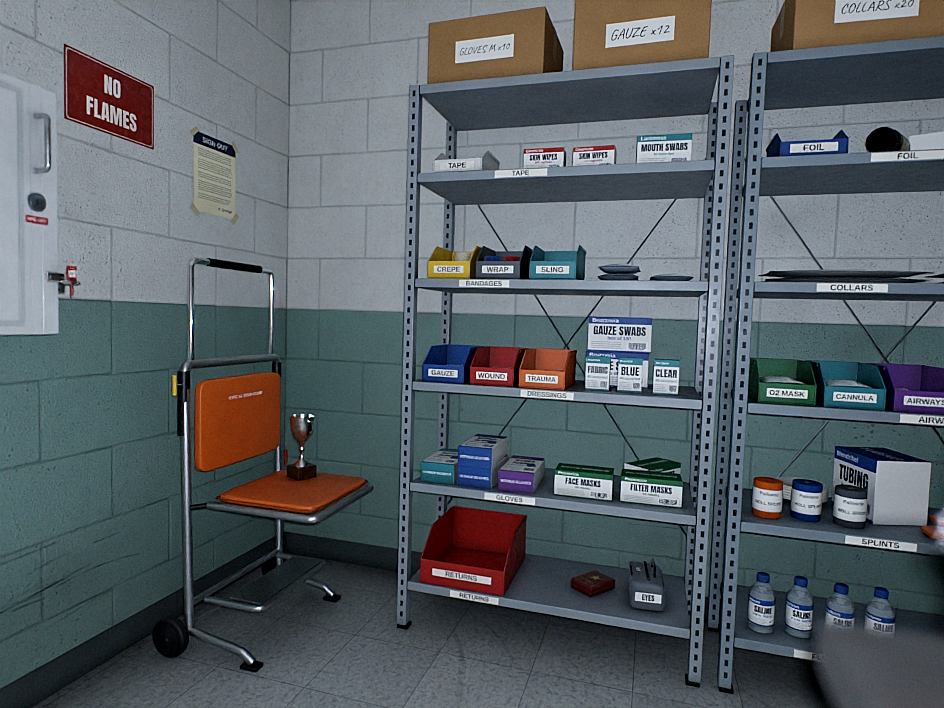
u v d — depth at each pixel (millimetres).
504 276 1911
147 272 1890
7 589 1518
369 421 2519
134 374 1861
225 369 2257
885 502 1722
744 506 1864
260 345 2450
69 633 1688
